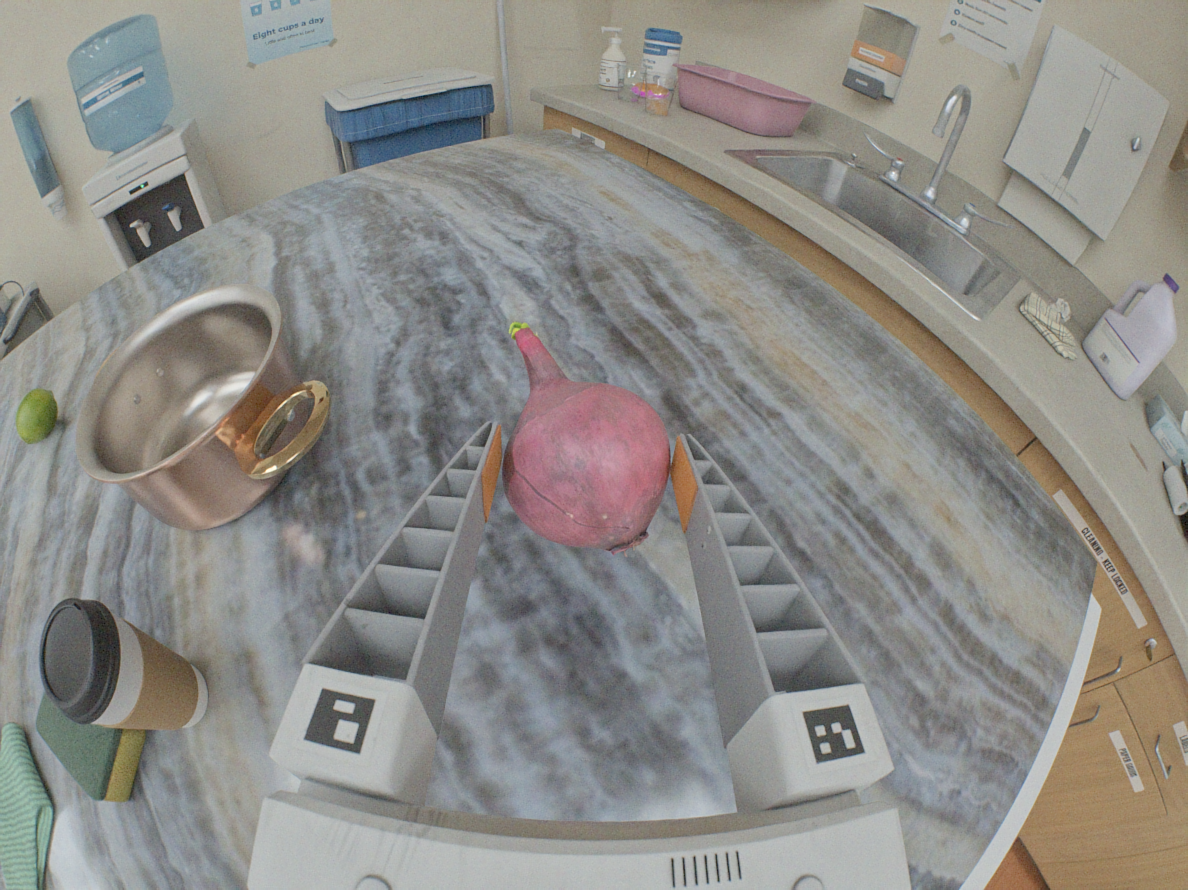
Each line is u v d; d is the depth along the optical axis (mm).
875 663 242
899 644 249
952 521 310
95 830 111
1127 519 291
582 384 187
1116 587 329
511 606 259
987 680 227
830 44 790
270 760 185
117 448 231
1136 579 296
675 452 183
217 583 243
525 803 193
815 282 507
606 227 536
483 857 51
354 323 401
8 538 213
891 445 355
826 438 354
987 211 692
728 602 112
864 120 854
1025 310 524
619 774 205
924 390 407
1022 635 245
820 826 54
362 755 65
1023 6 321
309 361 368
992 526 309
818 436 354
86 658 112
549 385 190
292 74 940
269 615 237
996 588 272
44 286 770
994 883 539
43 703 130
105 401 222
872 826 52
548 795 196
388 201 568
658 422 179
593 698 230
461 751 207
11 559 203
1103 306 518
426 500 134
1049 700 207
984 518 313
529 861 51
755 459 335
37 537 225
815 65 866
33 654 166
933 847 159
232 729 190
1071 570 279
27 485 251
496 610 257
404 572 107
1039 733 192
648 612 262
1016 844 601
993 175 644
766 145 817
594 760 209
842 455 344
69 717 97
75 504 253
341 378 358
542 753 210
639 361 390
